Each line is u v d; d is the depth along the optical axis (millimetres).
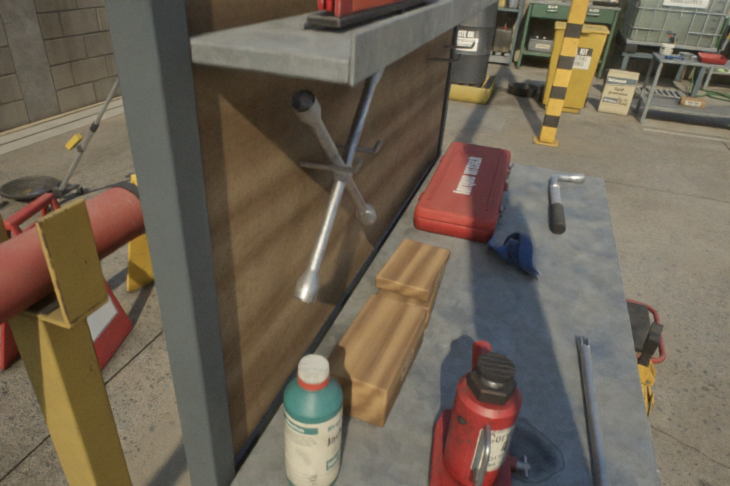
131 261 2160
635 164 4091
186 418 556
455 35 1509
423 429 719
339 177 674
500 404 559
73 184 3190
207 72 432
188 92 398
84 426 696
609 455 699
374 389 686
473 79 5537
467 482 613
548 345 891
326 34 448
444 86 1564
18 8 3837
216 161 473
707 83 6792
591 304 1006
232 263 543
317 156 706
